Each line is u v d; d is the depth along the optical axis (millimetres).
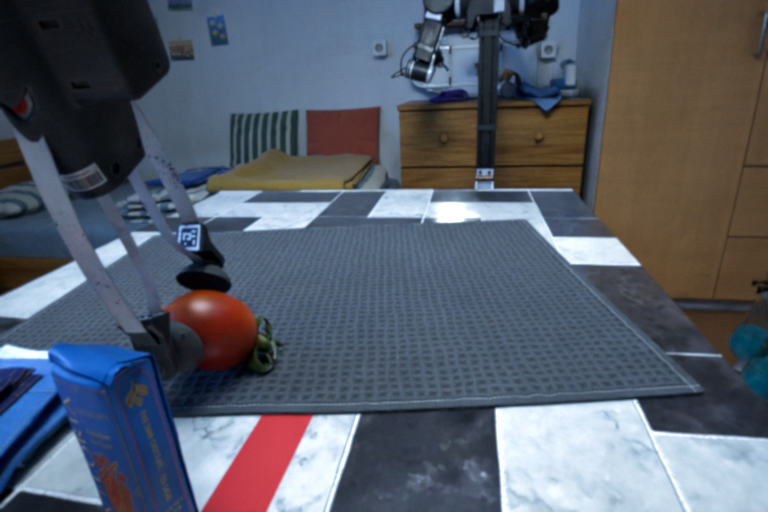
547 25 1444
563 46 2058
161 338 262
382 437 273
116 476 171
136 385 167
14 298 490
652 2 1455
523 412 287
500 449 260
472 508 224
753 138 1543
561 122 1754
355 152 2259
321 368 338
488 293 442
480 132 1499
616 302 418
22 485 248
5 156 2239
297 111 2358
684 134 1579
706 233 1686
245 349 321
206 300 308
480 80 1433
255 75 2357
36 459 266
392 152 2377
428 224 660
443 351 352
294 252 575
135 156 236
